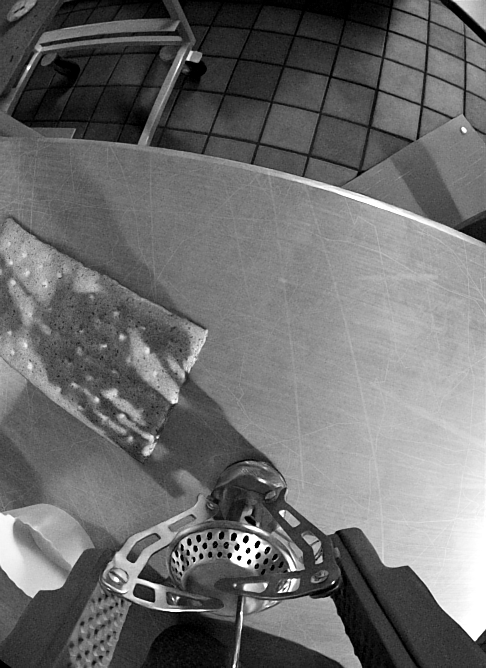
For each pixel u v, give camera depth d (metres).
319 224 0.141
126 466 0.156
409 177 0.965
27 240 0.153
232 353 0.148
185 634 0.139
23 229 0.158
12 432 0.164
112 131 1.079
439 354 0.138
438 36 0.923
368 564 0.069
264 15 0.997
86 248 0.153
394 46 0.951
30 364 0.156
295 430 0.146
